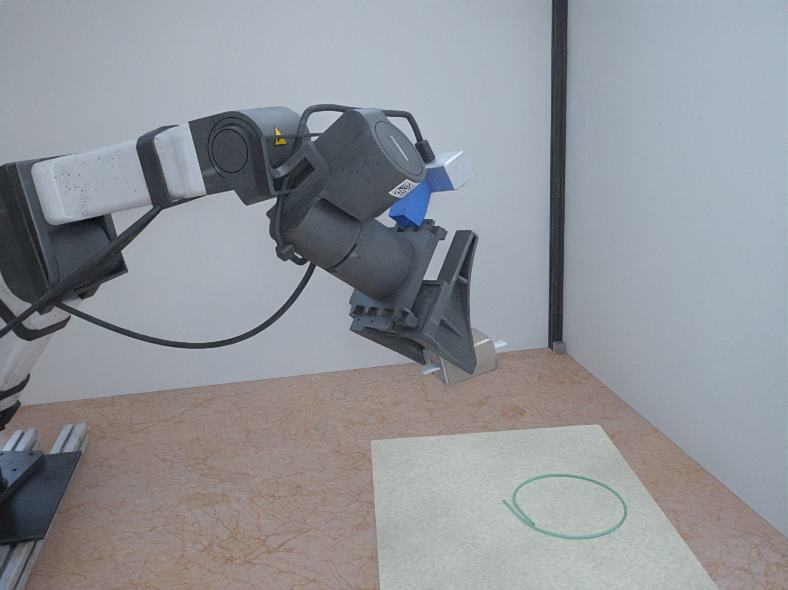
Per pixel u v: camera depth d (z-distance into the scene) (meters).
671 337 0.968
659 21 0.921
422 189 0.623
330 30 1.139
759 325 0.788
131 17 1.081
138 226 0.587
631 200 1.038
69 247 0.667
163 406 1.179
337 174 0.528
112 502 0.908
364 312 0.618
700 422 0.918
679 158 0.909
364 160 0.515
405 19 1.155
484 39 1.186
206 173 0.564
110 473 0.978
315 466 0.973
